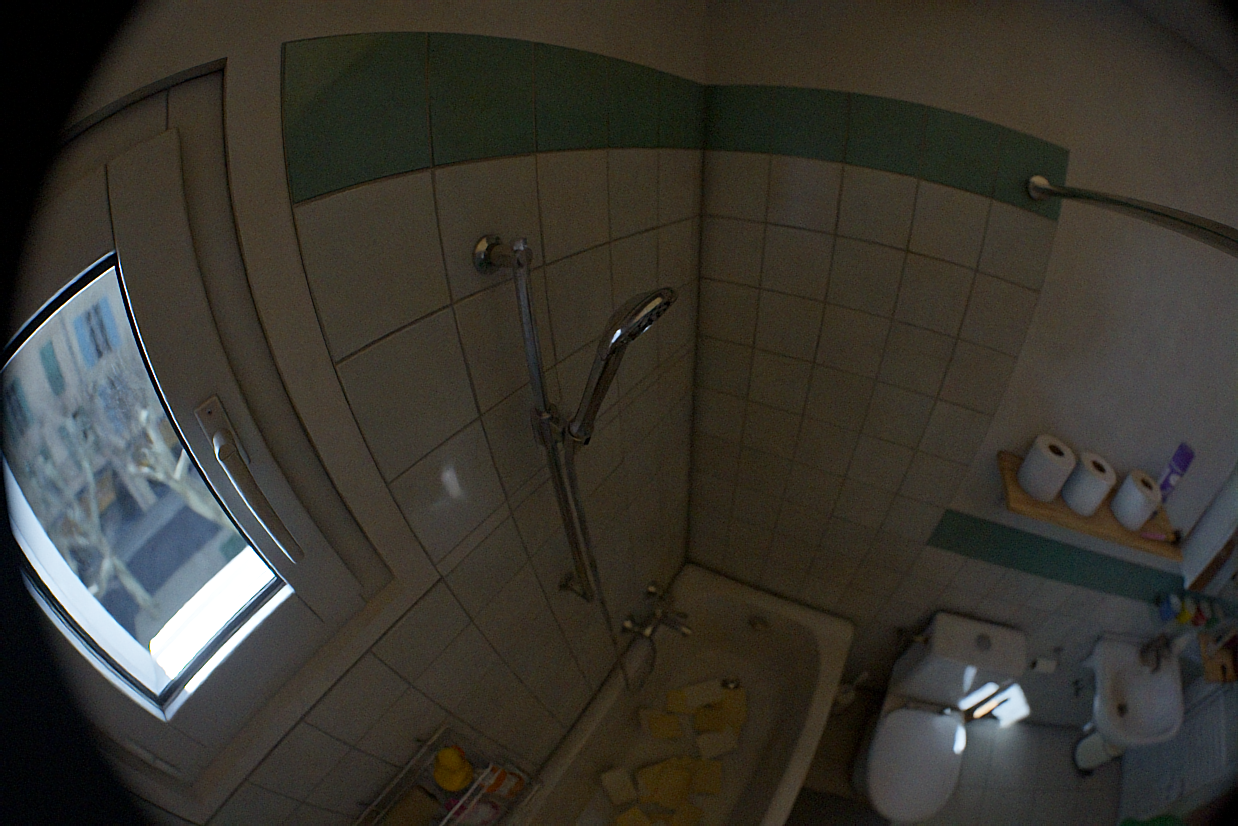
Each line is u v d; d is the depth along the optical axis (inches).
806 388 38.75
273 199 7.77
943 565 40.59
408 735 16.88
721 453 47.87
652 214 28.02
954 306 28.41
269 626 9.77
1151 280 17.58
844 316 33.57
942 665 38.57
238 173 6.23
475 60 11.96
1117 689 27.12
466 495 19.61
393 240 12.47
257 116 5.90
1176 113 9.31
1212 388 16.05
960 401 31.73
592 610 36.79
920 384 33.00
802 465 43.41
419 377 15.48
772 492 47.25
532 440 23.55
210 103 4.37
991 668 35.04
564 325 23.37
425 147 12.05
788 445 42.94
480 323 17.80
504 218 17.02
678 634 57.54
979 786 39.10
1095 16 9.62
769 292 35.75
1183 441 19.69
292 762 8.90
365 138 9.73
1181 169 11.50
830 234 30.73
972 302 27.48
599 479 31.92
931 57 19.56
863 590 48.40
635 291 29.18
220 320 7.76
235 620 8.73
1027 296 24.72
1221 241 3.83
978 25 16.11
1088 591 31.33
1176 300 16.51
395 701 16.15
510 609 25.05
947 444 34.18
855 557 46.28
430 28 9.63
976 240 25.05
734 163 31.08
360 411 13.16
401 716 16.44
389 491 15.33
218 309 7.59
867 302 31.99
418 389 15.58
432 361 15.90
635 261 27.99
